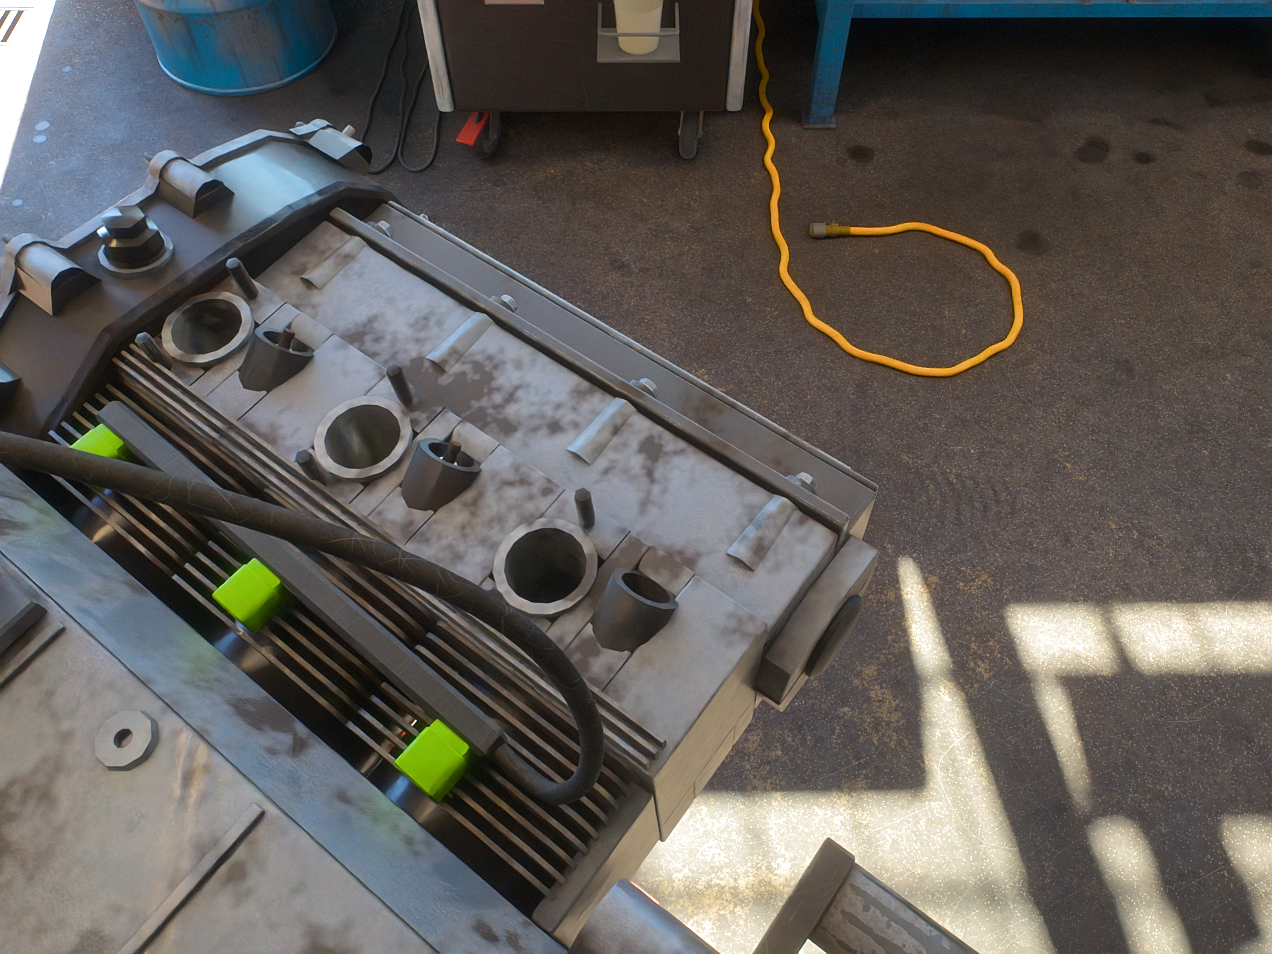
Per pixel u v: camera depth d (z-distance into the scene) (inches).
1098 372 67.67
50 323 20.83
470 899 13.54
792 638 18.85
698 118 77.02
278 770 13.93
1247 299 71.46
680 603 17.60
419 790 17.04
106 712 13.98
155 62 86.20
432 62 70.66
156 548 19.85
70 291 20.71
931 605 57.96
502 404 20.54
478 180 78.04
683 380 21.54
